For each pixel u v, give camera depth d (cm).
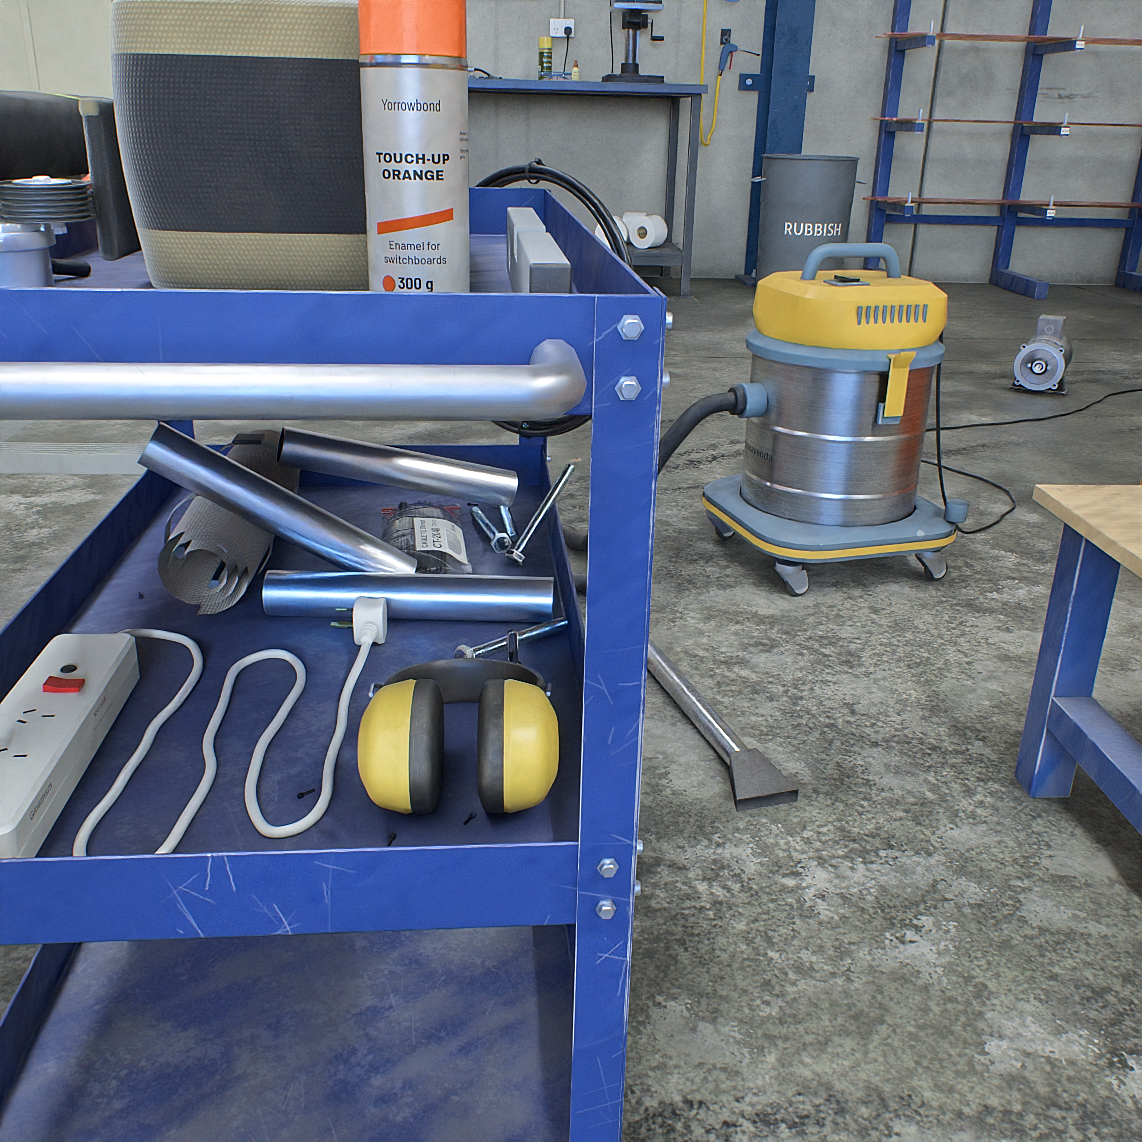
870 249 188.5
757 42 543.2
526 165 121.0
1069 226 583.0
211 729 79.3
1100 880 121.7
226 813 71.1
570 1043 88.6
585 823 59.8
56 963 93.2
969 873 122.3
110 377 42.4
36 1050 86.7
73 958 96.1
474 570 110.1
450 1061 86.7
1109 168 573.2
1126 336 446.9
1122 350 417.9
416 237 68.8
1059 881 121.3
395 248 69.2
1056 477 262.7
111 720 79.8
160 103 70.9
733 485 210.9
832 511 190.0
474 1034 89.3
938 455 210.8
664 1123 90.8
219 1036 88.4
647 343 50.5
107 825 69.6
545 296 49.6
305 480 133.1
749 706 156.1
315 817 70.0
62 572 95.4
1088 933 113.6
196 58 70.0
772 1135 90.0
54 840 68.0
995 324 466.7
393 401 43.4
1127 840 128.7
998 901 117.9
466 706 84.7
